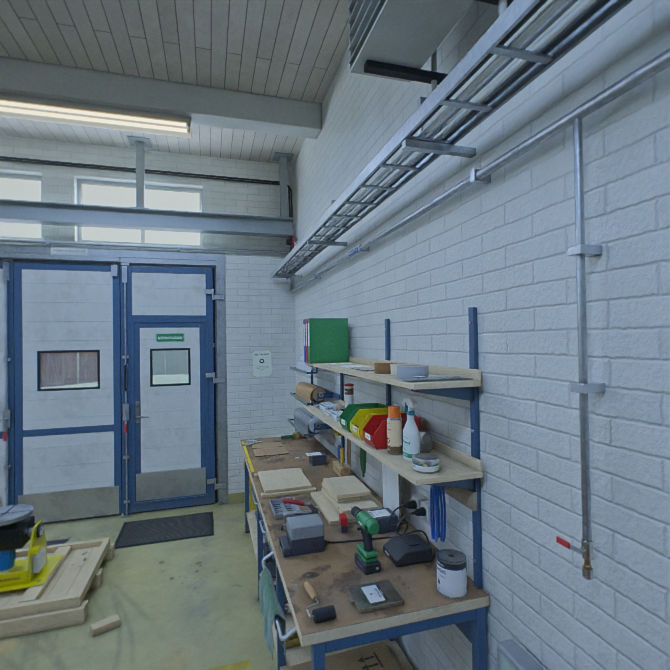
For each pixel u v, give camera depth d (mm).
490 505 1585
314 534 1923
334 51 3157
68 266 4493
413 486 2185
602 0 963
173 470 4747
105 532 4204
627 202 1055
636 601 1045
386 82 2455
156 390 4718
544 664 1337
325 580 1702
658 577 993
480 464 1588
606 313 1114
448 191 1715
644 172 1013
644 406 1020
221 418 4893
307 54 3186
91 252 4548
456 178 1776
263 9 2749
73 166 4488
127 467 4606
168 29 2912
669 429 965
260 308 5045
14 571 3173
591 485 1164
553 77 1275
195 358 4838
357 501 2355
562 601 1265
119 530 4244
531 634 1390
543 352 1325
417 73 1764
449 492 1782
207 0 2671
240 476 4950
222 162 4950
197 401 4837
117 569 3512
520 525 1433
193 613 2925
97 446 4547
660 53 975
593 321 1152
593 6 983
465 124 1529
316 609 1455
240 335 4976
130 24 2862
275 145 4654
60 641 2672
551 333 1293
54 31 2917
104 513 4548
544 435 1325
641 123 1019
